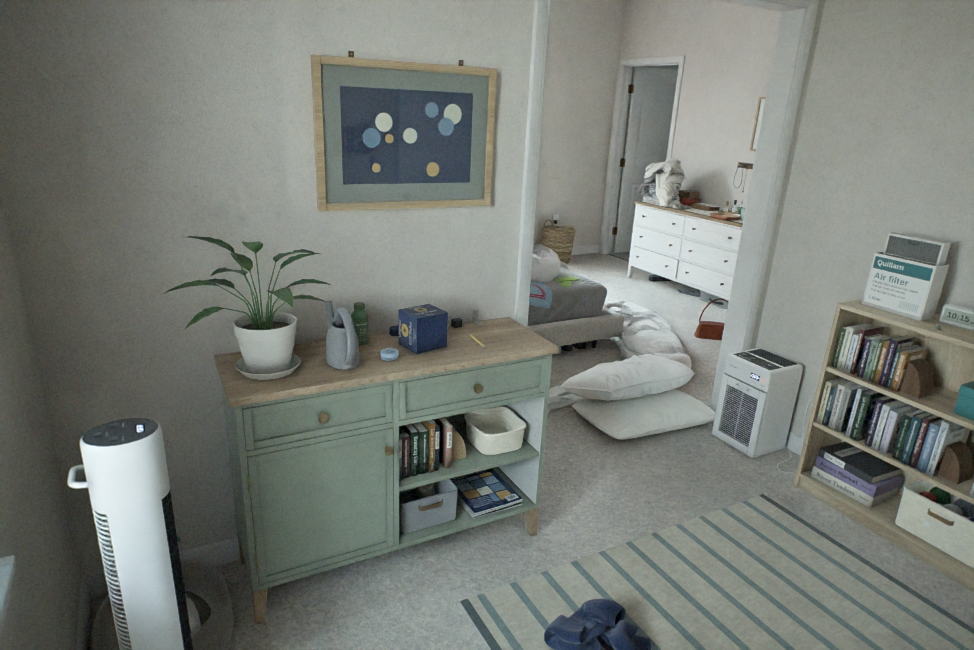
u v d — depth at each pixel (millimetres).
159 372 1955
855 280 2820
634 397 3307
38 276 1727
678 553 2410
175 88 1740
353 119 1977
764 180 3030
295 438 1859
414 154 2107
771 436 3106
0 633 1079
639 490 2808
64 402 1856
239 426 1766
